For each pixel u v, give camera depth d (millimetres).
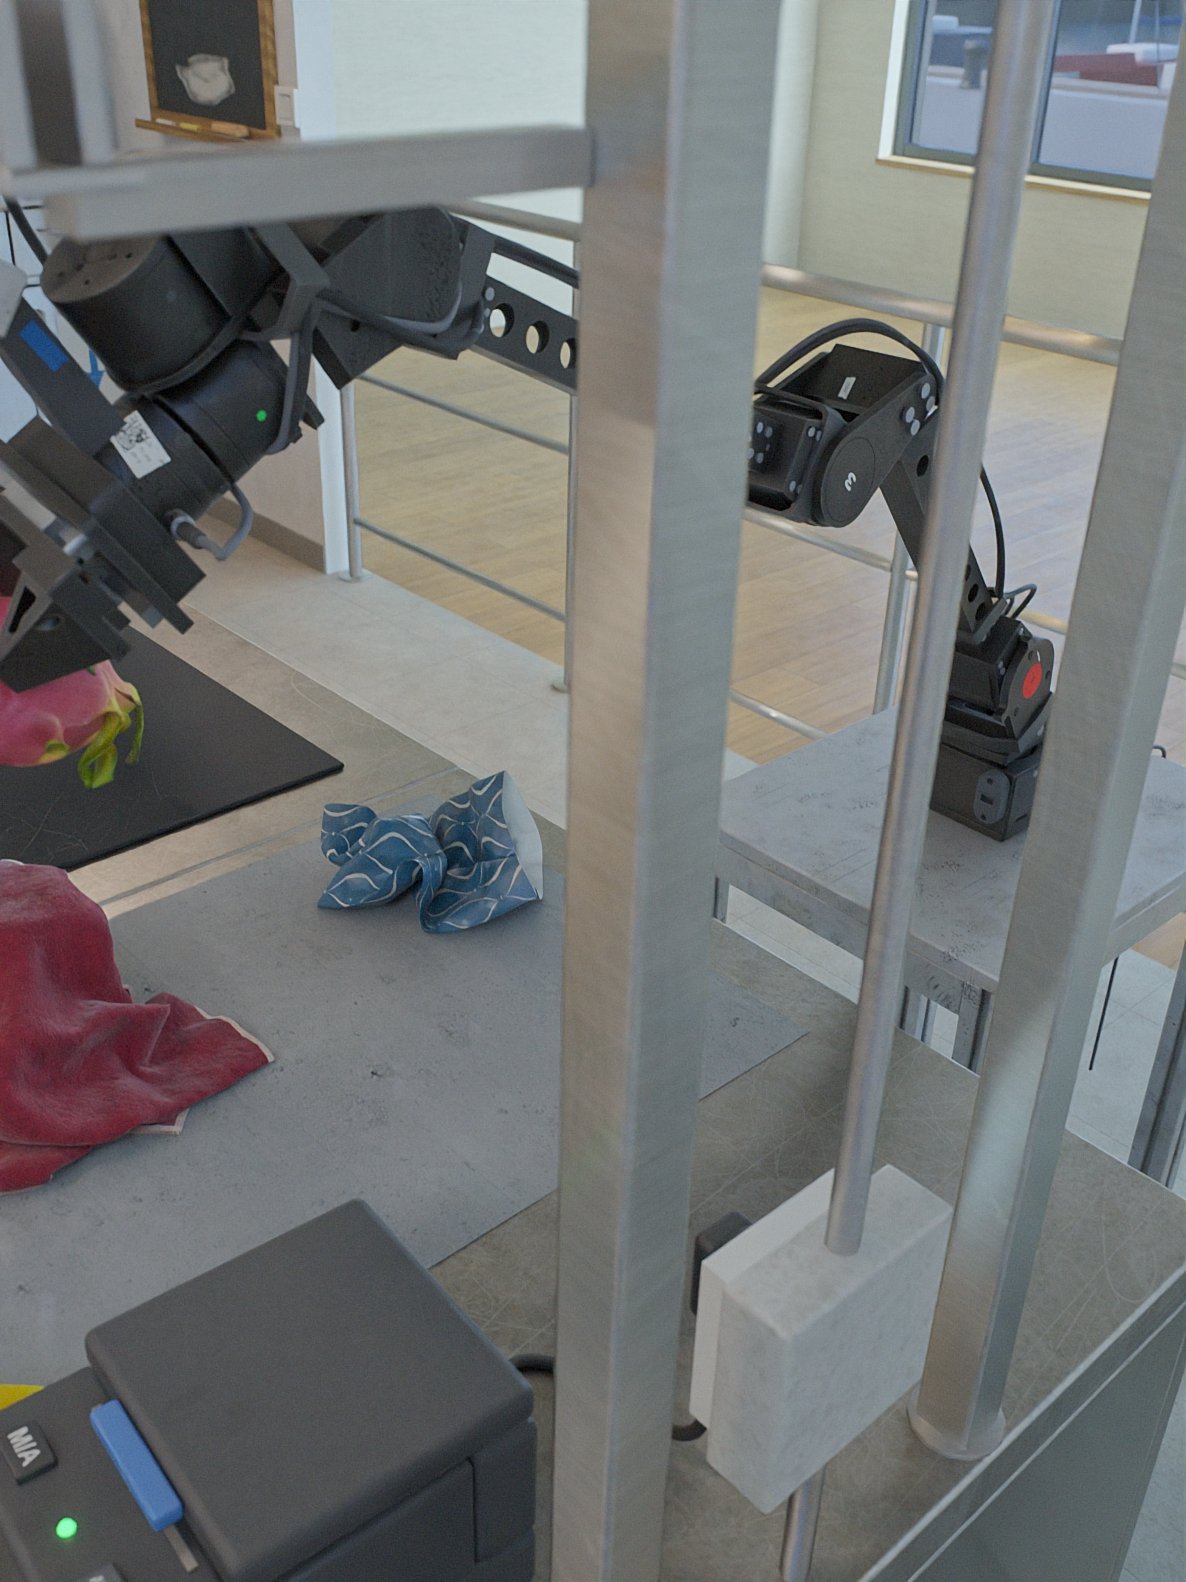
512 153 305
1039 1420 767
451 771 1323
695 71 298
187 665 1478
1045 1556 878
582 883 404
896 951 513
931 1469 731
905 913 506
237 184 268
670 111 301
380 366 6061
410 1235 851
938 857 1323
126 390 617
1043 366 6374
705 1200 882
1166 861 1328
